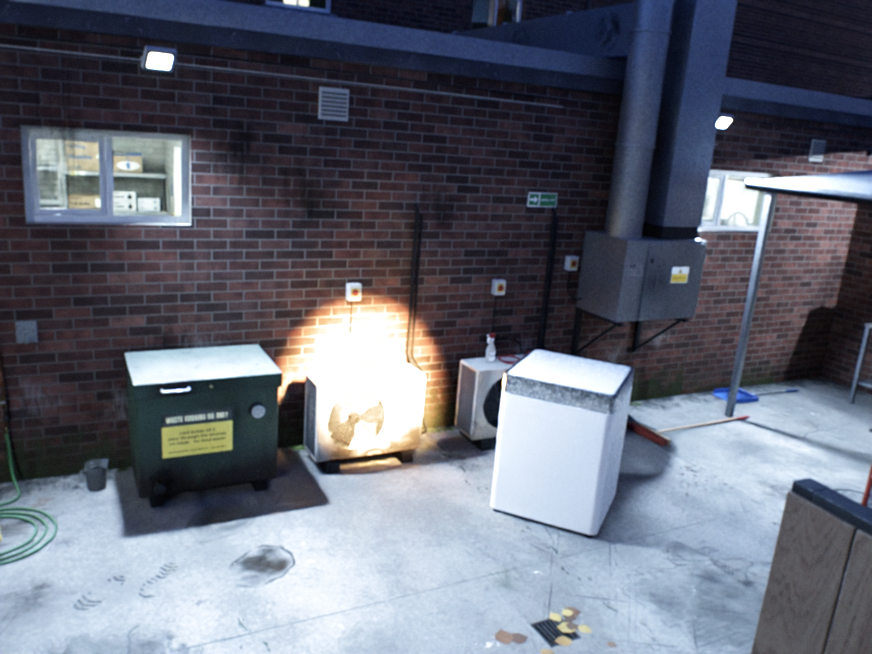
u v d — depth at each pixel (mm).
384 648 3598
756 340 8066
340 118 5248
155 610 3735
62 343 4801
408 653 3577
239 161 5017
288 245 5335
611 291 6219
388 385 5439
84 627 3566
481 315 6282
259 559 4248
